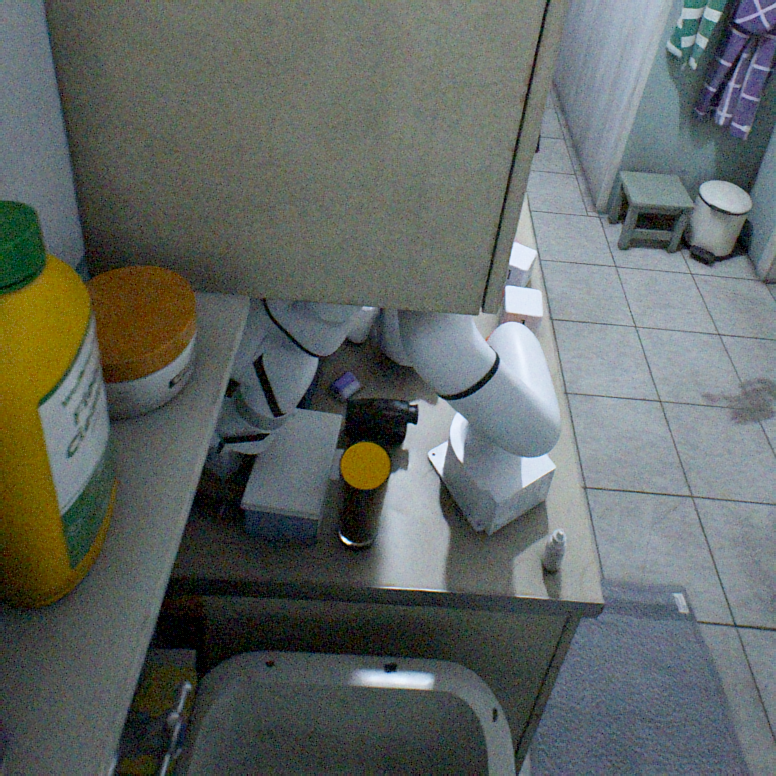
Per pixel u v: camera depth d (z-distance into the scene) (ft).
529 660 3.308
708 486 6.709
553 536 3.055
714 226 9.263
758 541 6.332
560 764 4.880
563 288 8.724
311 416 3.330
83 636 1.348
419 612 3.109
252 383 2.891
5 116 1.598
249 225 2.043
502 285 2.165
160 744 1.989
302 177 1.957
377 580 3.012
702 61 8.921
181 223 2.039
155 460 1.637
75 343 1.206
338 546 3.108
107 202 2.002
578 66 11.964
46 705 1.265
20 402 1.108
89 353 1.277
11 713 1.254
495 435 2.630
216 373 1.848
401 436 3.459
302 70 1.790
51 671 1.303
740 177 9.816
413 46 1.755
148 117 1.861
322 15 1.715
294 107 1.845
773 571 6.133
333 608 3.093
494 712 2.906
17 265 1.085
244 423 2.924
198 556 3.020
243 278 2.146
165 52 1.767
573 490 3.444
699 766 4.973
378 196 1.989
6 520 1.225
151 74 1.798
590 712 5.130
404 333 2.454
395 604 3.057
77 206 2.020
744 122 8.795
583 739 5.005
